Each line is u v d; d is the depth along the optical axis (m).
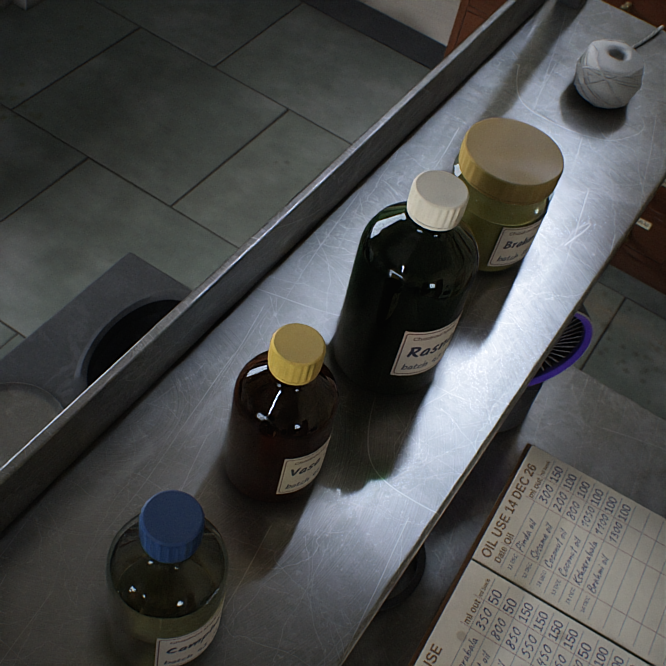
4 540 0.583
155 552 0.471
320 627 0.582
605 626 1.166
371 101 3.106
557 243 0.822
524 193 0.717
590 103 0.952
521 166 0.724
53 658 0.546
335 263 0.766
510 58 0.976
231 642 0.568
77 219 2.594
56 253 2.511
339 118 3.029
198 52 3.112
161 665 0.533
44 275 2.461
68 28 3.080
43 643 0.550
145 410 0.655
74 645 0.552
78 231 2.569
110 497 0.612
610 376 2.565
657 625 1.178
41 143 2.745
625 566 1.221
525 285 0.785
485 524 1.235
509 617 1.150
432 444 0.676
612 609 1.181
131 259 1.848
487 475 1.284
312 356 0.545
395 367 0.665
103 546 0.591
